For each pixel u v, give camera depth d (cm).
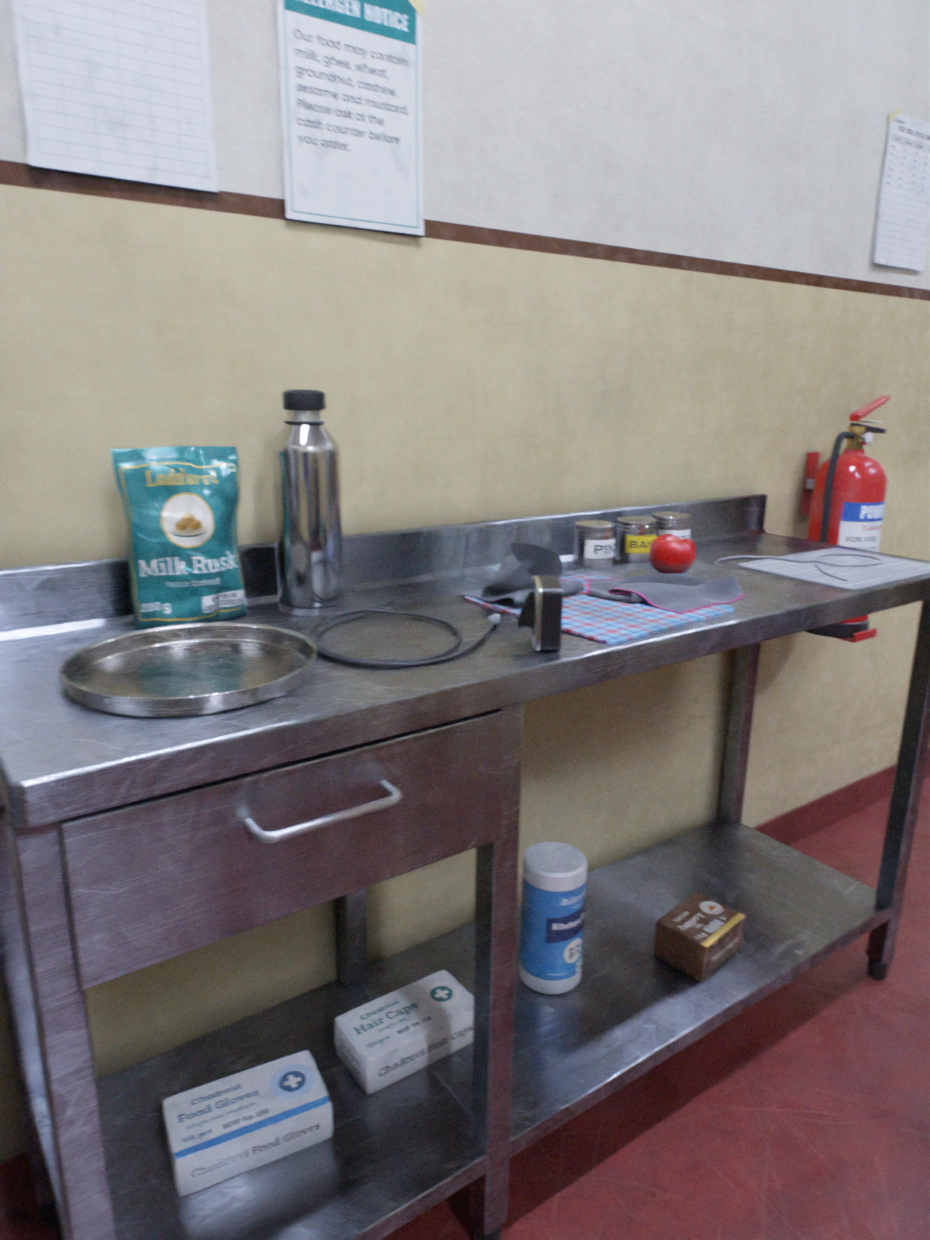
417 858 90.4
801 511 192.2
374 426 126.2
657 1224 121.6
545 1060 127.1
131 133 99.0
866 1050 154.0
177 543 103.0
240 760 75.4
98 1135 77.9
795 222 170.1
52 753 70.5
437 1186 107.1
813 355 183.0
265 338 113.9
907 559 155.1
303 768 79.7
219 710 79.2
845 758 230.4
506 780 97.8
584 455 151.5
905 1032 158.4
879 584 134.4
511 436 141.2
